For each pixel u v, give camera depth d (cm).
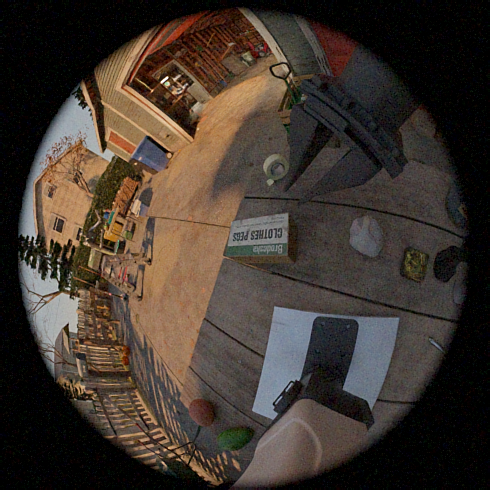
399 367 11.2
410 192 16.6
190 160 261.0
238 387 24.9
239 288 31.9
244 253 27.3
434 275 11.6
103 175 387.6
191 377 31.6
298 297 25.0
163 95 252.5
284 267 28.0
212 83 345.4
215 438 86.3
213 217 169.3
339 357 16.2
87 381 111.5
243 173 164.2
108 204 436.8
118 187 455.4
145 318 201.1
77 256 352.6
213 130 255.6
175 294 170.7
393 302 15.7
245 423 20.9
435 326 9.0
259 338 26.4
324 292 22.8
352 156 7.0
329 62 74.6
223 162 193.8
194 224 185.9
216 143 226.3
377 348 14.0
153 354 169.6
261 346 25.7
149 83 213.1
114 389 142.4
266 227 26.4
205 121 309.0
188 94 484.8
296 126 8.4
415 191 15.9
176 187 254.5
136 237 314.9
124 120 224.4
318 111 6.6
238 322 29.7
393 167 5.5
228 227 152.2
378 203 20.6
